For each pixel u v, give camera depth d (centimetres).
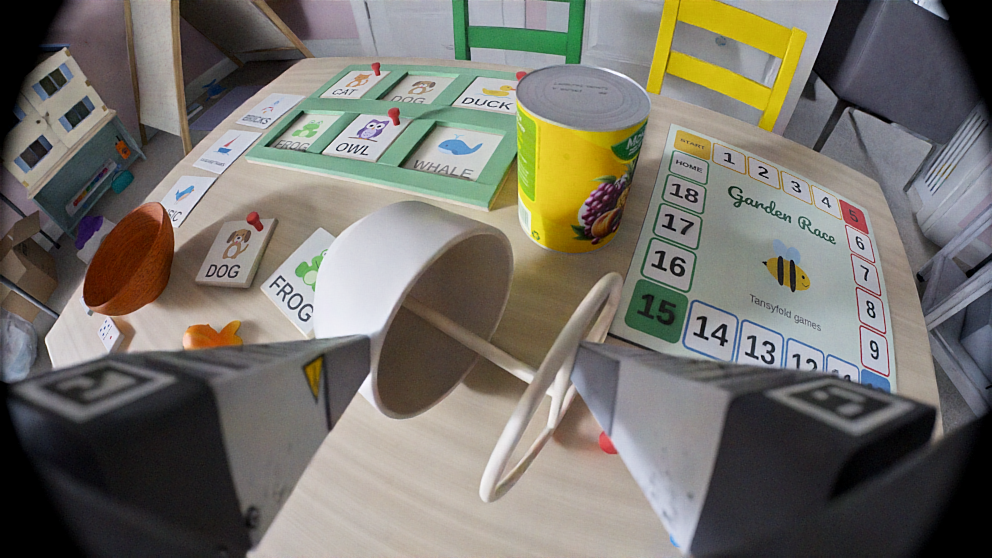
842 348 18.6
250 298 24.1
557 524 15.5
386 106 36.0
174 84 106.1
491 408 19.3
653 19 84.8
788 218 25.6
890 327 18.8
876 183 29.0
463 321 21.6
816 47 69.4
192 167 36.2
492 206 27.8
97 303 19.8
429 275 22.0
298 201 29.8
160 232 21.9
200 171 35.2
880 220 25.6
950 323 49.1
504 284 20.2
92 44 97.5
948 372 45.7
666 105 35.9
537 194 21.8
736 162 29.8
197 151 38.4
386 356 20.1
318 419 7.6
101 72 109.8
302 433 6.6
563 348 10.0
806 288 21.7
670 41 59.3
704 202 26.8
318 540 14.9
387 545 15.0
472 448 18.1
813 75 146.9
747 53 81.8
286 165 32.2
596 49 99.2
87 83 92.1
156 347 21.7
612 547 14.5
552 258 24.8
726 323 20.8
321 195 30.0
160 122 123.8
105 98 118.8
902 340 18.2
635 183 28.7
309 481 16.8
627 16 86.7
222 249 26.4
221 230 27.8
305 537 14.9
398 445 18.2
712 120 34.4
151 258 20.8
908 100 69.7
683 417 5.6
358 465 17.5
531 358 20.9
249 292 24.4
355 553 14.6
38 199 88.7
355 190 29.9
